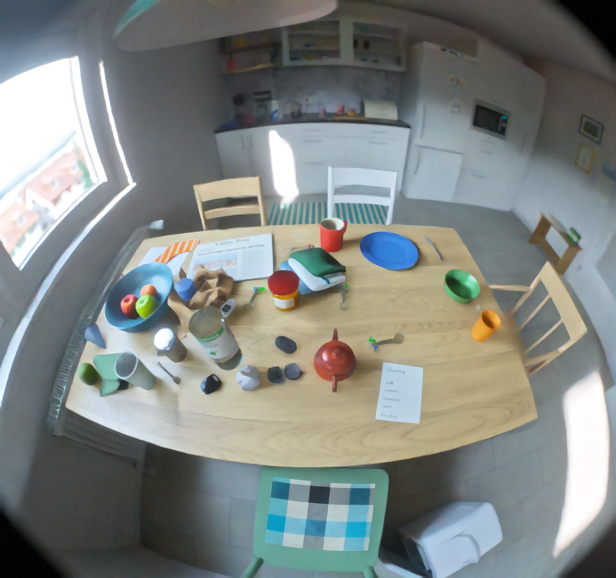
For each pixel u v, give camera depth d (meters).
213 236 0.963
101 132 0.741
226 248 0.891
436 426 0.467
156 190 1.272
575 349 1.213
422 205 2.545
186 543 0.627
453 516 0.571
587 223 1.321
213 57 1.532
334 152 2.262
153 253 0.917
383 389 0.542
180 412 0.501
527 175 2.161
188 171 1.653
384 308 0.700
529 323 1.448
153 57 0.777
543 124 1.518
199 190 1.140
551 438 0.836
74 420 0.491
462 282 0.738
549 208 1.900
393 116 2.099
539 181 1.963
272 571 0.575
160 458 0.956
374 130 2.054
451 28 1.238
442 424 0.468
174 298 0.653
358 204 2.512
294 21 0.256
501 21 0.605
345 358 0.535
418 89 1.626
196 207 1.871
